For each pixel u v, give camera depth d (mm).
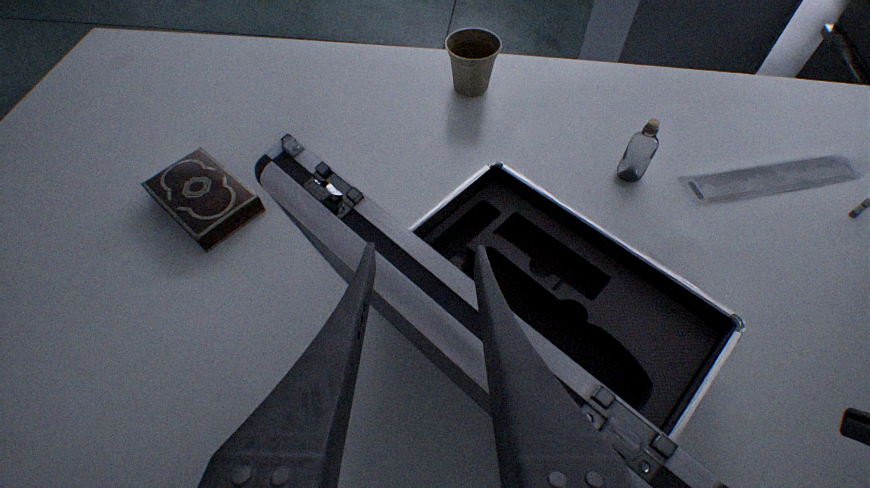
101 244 617
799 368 515
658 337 471
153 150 720
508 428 119
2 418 486
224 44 886
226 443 110
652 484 188
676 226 630
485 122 752
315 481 103
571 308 514
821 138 730
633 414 198
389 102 782
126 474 456
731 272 588
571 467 108
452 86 806
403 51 868
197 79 823
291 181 283
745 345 531
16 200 663
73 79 828
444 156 708
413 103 780
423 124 750
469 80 753
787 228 628
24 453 466
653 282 506
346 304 161
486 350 161
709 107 773
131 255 607
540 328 511
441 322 231
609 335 476
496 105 777
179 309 561
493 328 152
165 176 639
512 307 526
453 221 557
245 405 495
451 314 233
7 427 481
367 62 848
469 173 688
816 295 568
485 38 763
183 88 809
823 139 729
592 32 1781
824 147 719
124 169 697
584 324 499
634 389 472
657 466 190
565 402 125
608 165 696
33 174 692
